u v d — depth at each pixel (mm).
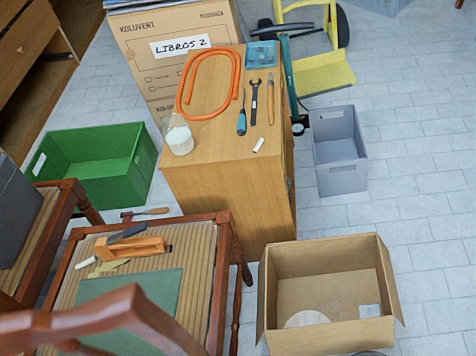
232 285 1468
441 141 1905
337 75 2280
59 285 1064
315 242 1325
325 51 2455
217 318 984
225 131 1224
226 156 1154
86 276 1044
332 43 2393
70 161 1897
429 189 1719
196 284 1022
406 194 1707
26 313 515
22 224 1120
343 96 2160
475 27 2560
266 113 1271
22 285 1067
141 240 1040
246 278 1407
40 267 1119
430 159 1832
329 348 1165
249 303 1420
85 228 1180
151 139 1848
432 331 1328
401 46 2454
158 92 1630
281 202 1301
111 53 2549
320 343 1155
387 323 1147
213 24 1501
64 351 583
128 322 555
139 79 1573
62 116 2155
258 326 1212
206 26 1500
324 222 1632
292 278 1468
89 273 1050
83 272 1053
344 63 2355
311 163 1849
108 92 2278
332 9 2150
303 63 2298
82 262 1057
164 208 1685
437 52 2394
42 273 1124
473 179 1744
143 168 1741
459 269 1470
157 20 1441
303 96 2168
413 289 1427
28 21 2027
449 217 1621
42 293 1444
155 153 1884
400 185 1740
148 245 1039
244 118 1229
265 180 1221
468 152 1850
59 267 1097
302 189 1750
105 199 1667
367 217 1638
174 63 1567
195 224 1148
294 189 1699
